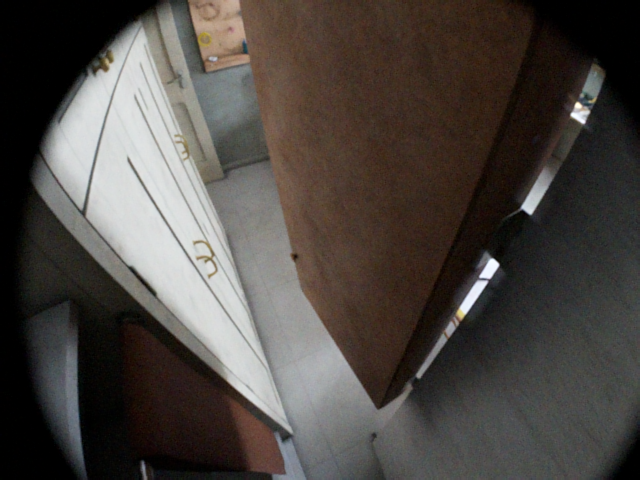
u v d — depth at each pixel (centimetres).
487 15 10.0
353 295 41.8
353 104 21.1
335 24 18.2
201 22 192.7
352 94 20.6
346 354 65.7
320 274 53.6
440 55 12.9
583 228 16.3
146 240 53.4
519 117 12.4
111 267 34.6
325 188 33.2
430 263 21.8
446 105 14.2
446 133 15.0
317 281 58.4
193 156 264.4
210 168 279.6
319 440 157.6
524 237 21.3
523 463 27.8
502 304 25.8
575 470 20.7
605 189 14.3
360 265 34.2
